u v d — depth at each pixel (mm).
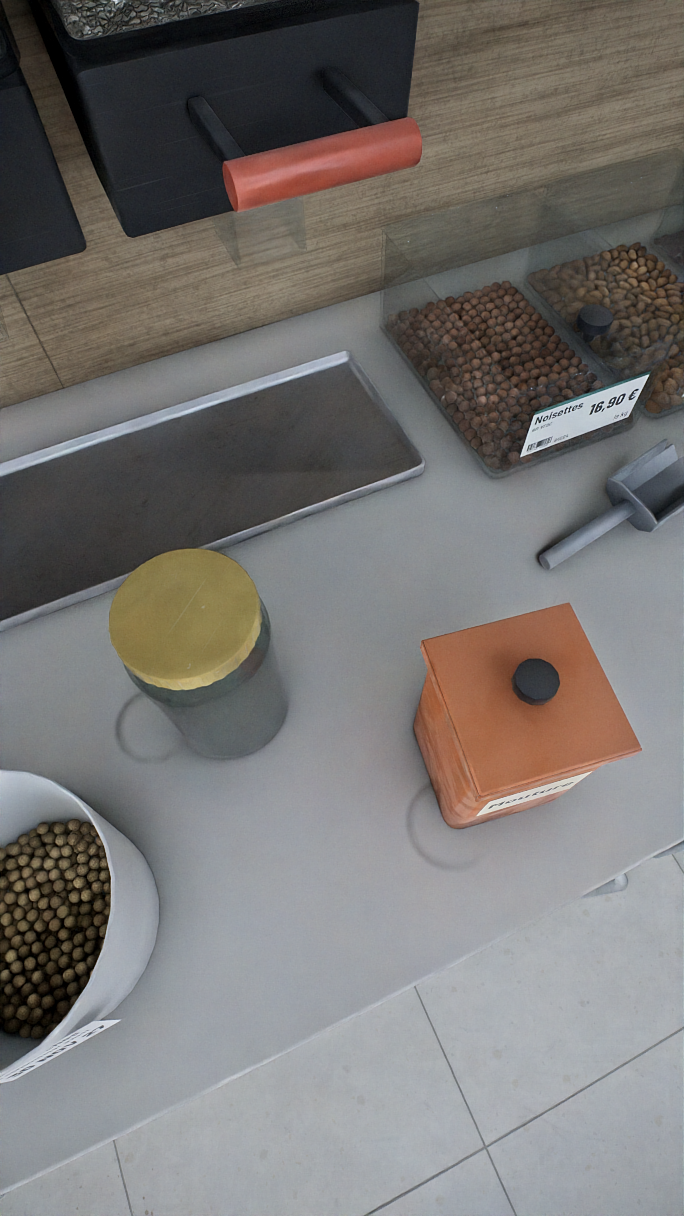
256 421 685
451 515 626
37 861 454
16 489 646
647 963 1217
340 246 721
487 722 367
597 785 500
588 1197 1049
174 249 645
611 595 581
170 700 539
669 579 588
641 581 588
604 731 363
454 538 613
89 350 696
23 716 534
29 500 639
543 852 477
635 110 730
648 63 687
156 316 697
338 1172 1072
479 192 737
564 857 475
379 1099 1122
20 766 513
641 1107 1108
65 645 565
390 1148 1087
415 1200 1052
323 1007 431
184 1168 1077
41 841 466
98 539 615
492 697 374
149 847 483
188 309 707
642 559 599
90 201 575
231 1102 1122
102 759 515
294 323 765
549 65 646
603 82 685
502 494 638
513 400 677
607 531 615
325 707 534
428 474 651
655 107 737
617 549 605
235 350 744
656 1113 1103
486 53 611
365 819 490
